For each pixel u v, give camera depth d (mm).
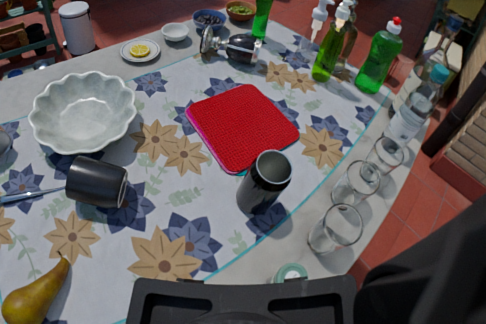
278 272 195
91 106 575
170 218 349
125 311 228
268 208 313
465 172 488
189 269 272
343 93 497
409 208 593
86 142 488
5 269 280
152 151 471
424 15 1914
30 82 695
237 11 861
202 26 787
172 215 353
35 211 375
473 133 480
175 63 703
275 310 60
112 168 376
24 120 571
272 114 488
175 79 646
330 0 523
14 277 270
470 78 726
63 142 483
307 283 57
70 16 1925
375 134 375
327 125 435
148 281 86
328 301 51
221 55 707
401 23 1870
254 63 620
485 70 463
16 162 468
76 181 355
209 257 282
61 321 216
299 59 638
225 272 257
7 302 203
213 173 408
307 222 286
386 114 405
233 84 600
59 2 3169
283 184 270
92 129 517
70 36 2029
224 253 282
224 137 463
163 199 381
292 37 735
